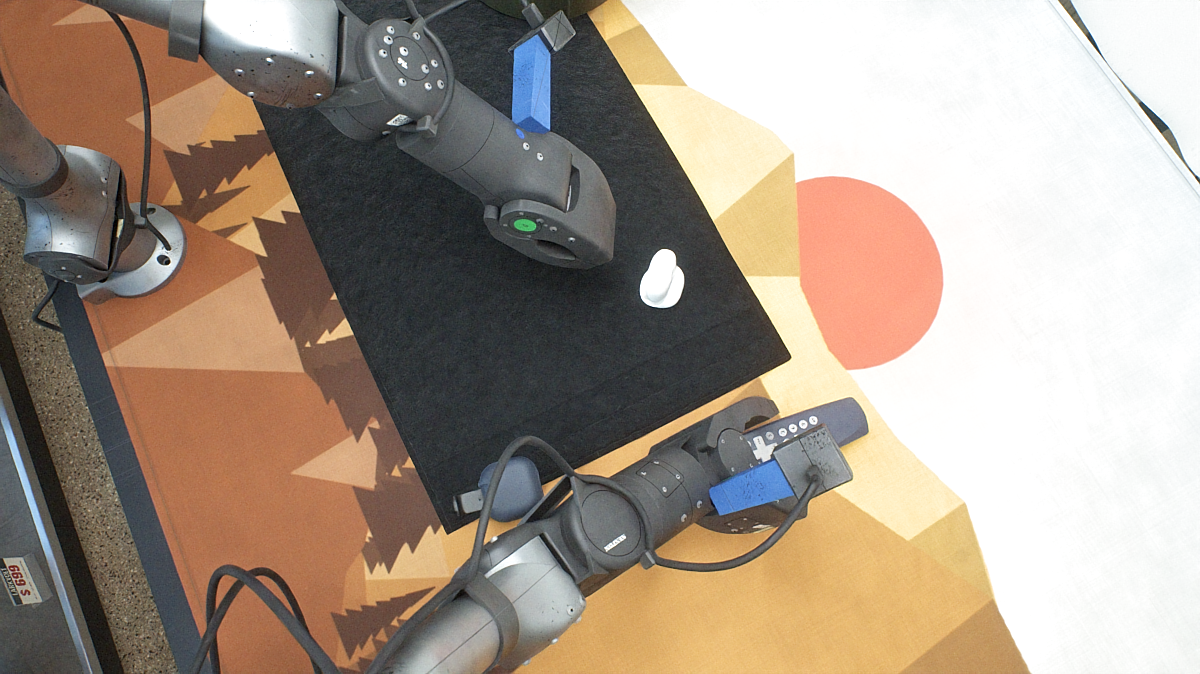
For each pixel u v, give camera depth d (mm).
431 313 792
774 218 821
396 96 501
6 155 571
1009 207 822
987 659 709
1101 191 826
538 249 651
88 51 878
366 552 736
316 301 800
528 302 794
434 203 823
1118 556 731
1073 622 717
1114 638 713
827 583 727
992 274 803
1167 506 743
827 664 709
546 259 667
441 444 758
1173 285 799
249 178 836
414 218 819
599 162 834
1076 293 797
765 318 788
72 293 807
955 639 714
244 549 738
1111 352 781
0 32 885
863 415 745
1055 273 803
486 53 869
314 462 758
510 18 880
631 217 817
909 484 749
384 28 502
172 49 445
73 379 1670
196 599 727
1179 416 765
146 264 788
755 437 742
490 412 766
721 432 628
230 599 452
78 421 1647
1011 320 791
